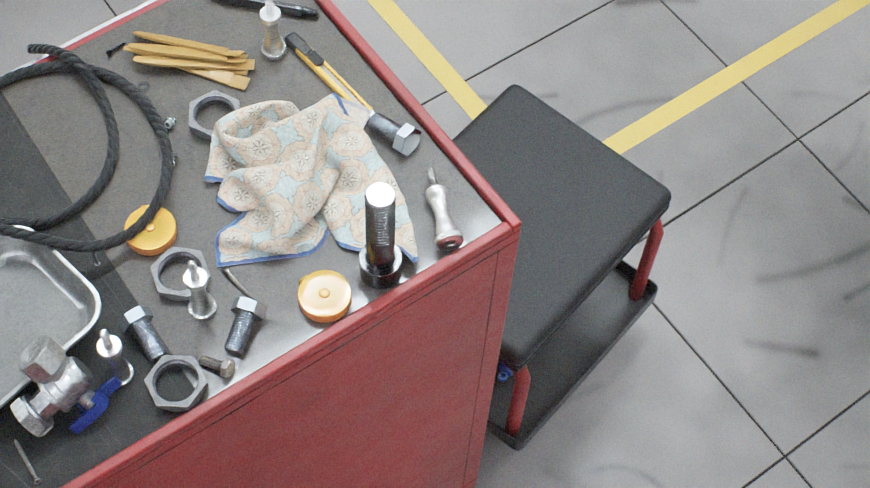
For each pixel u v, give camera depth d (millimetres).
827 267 2334
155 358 1226
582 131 1997
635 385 2211
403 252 1279
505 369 2092
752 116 2495
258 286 1281
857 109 2512
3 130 1366
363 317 1259
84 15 2577
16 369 1216
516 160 1966
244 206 1317
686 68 2548
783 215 2386
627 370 2224
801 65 2562
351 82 1406
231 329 1241
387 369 1391
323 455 1469
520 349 1813
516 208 1924
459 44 2561
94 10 2584
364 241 1307
